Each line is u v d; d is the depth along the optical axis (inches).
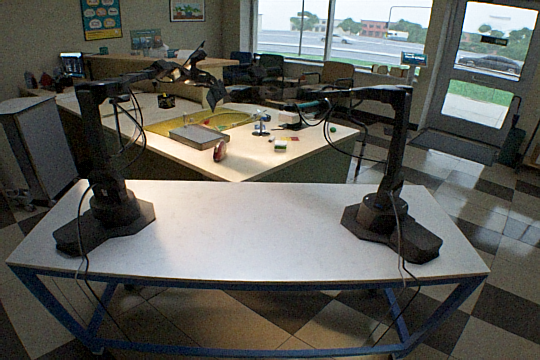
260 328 50.13
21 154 69.05
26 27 114.06
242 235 31.60
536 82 100.48
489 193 93.51
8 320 45.98
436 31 117.16
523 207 85.66
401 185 31.49
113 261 27.26
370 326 50.18
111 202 31.08
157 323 49.93
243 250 29.55
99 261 27.11
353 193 39.52
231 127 63.35
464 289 28.29
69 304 51.67
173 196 37.94
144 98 87.83
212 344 46.73
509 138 111.44
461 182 100.11
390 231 31.45
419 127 148.81
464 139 141.66
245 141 56.86
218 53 204.20
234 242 30.58
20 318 46.90
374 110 157.90
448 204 87.16
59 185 82.53
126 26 149.72
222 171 45.98
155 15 157.71
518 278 58.44
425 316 51.46
